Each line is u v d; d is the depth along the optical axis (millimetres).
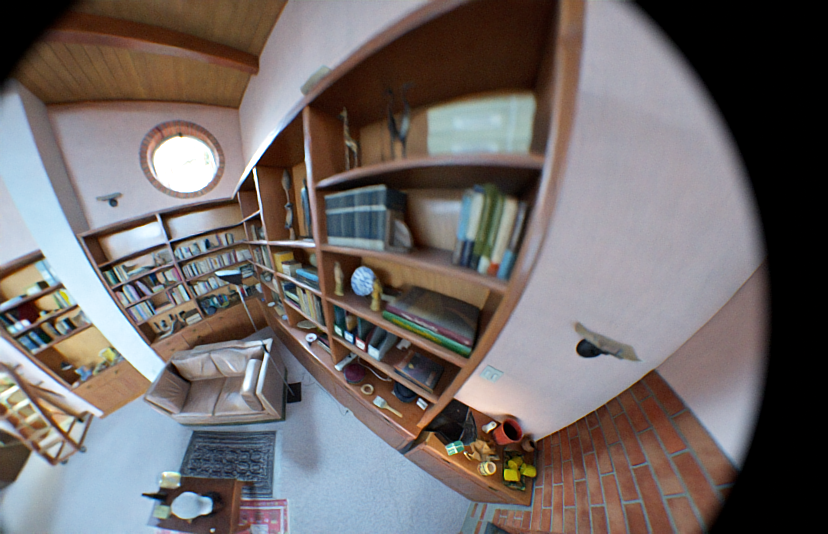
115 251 978
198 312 2025
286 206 1045
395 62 206
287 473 1078
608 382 264
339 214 693
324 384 1849
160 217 1203
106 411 901
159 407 984
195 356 1381
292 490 951
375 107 441
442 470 837
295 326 1922
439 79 241
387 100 390
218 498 601
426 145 501
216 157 1576
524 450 578
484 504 611
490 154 208
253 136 1361
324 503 880
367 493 955
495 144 205
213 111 1096
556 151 116
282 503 840
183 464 889
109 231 816
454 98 310
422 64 199
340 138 595
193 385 1443
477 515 579
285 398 1784
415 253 583
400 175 444
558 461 359
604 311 261
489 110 166
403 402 1069
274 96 822
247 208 1677
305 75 564
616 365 235
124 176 738
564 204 270
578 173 191
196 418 1186
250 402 1183
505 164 204
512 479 449
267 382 1335
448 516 696
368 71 249
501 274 356
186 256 1658
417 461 1064
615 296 218
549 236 355
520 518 319
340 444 1362
